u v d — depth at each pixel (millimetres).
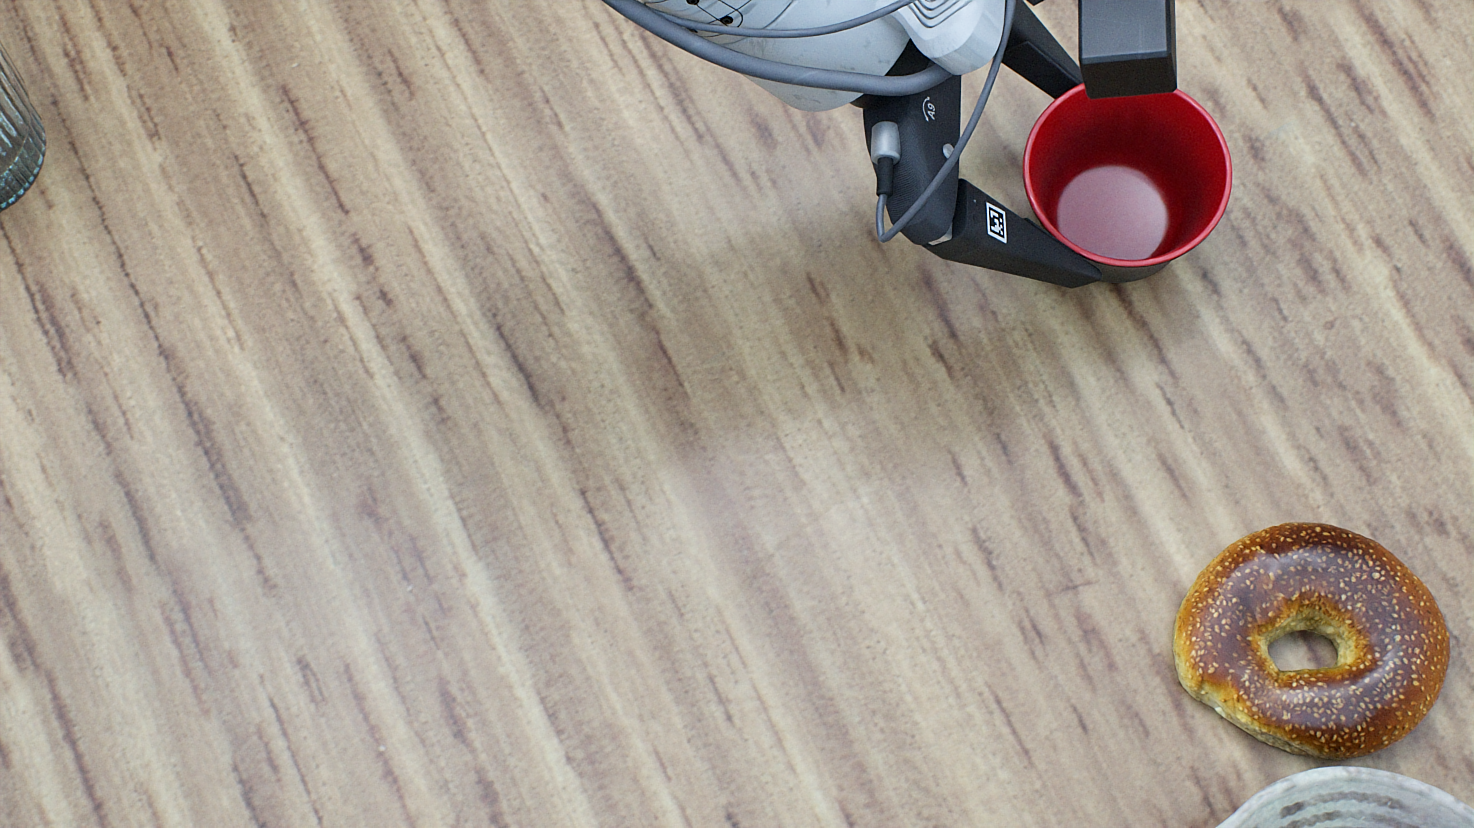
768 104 993
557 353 959
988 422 942
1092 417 941
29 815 905
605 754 904
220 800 904
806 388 950
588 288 968
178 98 1005
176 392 960
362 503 941
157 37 1015
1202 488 929
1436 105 980
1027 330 954
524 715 910
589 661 916
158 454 952
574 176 985
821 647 914
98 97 1007
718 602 922
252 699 917
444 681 916
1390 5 996
